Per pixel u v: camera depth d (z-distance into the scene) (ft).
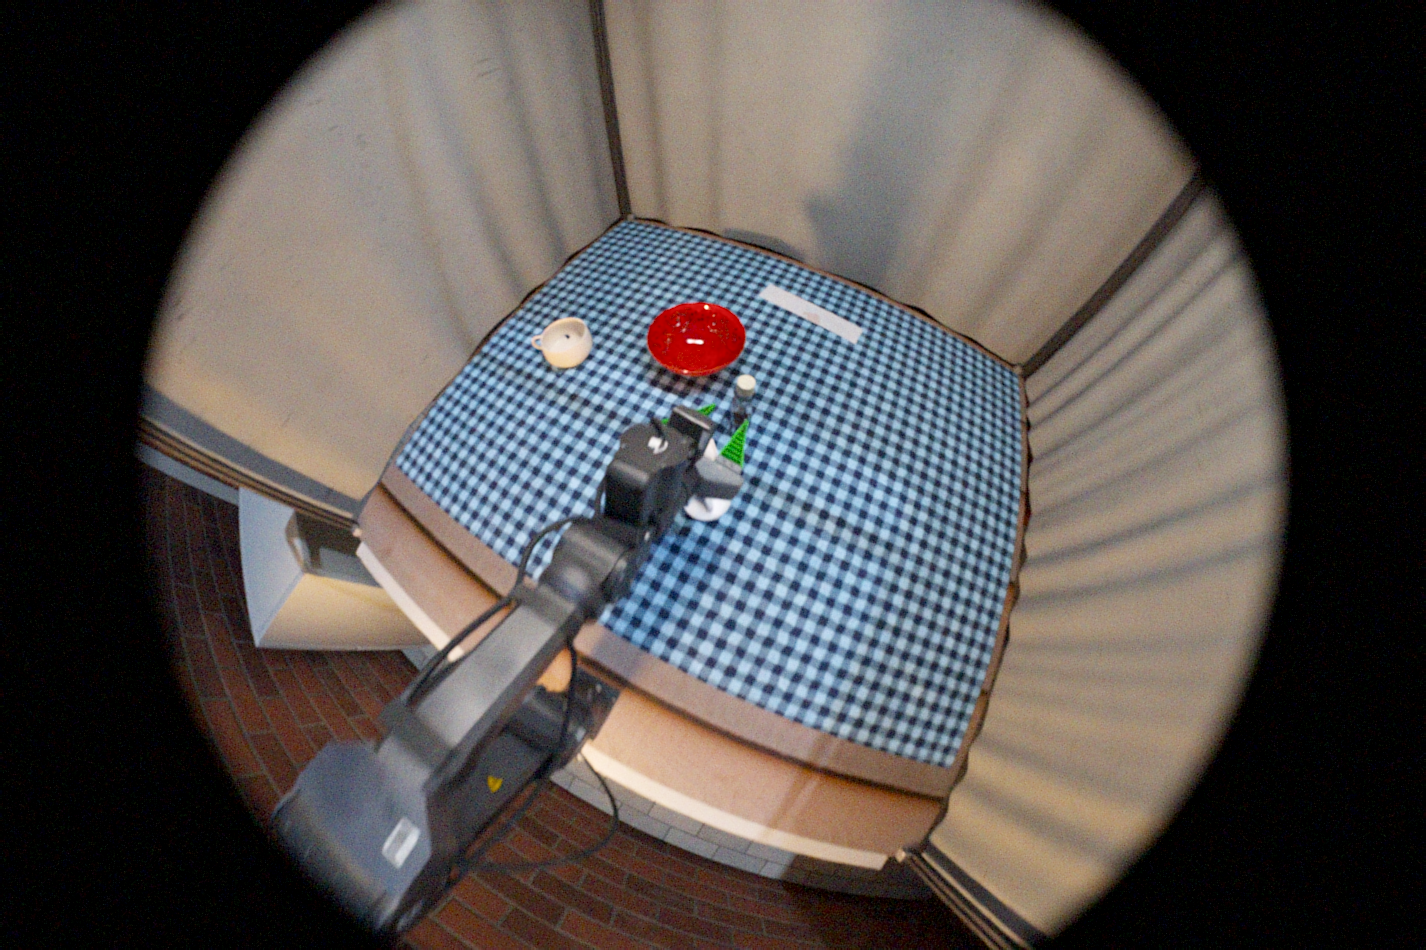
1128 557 0.917
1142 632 0.699
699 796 1.250
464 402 2.070
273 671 1.369
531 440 1.959
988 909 0.485
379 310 1.394
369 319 1.363
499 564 1.669
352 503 1.701
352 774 0.249
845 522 1.802
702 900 1.902
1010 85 0.789
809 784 1.271
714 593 1.653
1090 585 1.106
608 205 2.738
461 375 2.165
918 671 1.482
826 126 1.588
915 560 1.718
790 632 1.581
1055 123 0.801
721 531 1.775
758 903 2.006
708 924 1.580
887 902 2.123
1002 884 0.534
